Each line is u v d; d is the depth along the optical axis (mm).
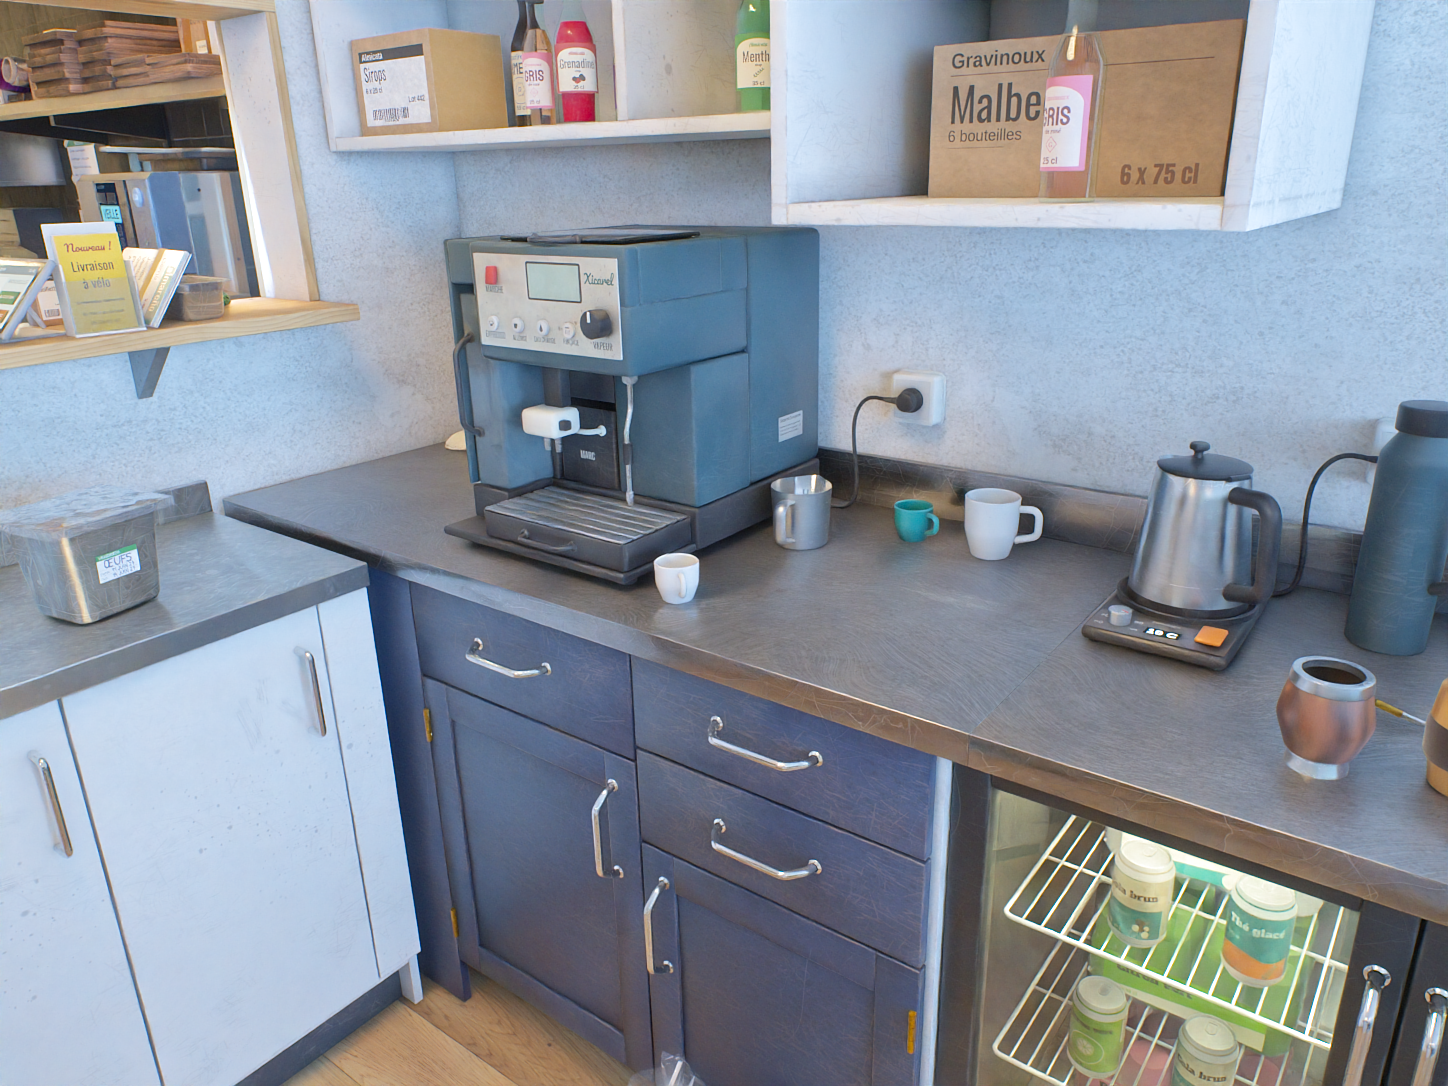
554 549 1481
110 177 2127
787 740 1266
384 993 1945
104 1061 1471
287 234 1995
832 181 1224
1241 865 995
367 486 1993
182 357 1851
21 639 1401
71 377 1713
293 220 1970
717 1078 1557
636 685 1406
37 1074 1399
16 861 1327
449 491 1949
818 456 1852
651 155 1908
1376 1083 975
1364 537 1231
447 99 1834
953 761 1101
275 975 1675
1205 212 909
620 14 1488
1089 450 1571
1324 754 972
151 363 1734
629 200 1969
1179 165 1107
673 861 1467
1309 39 953
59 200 3891
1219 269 1394
